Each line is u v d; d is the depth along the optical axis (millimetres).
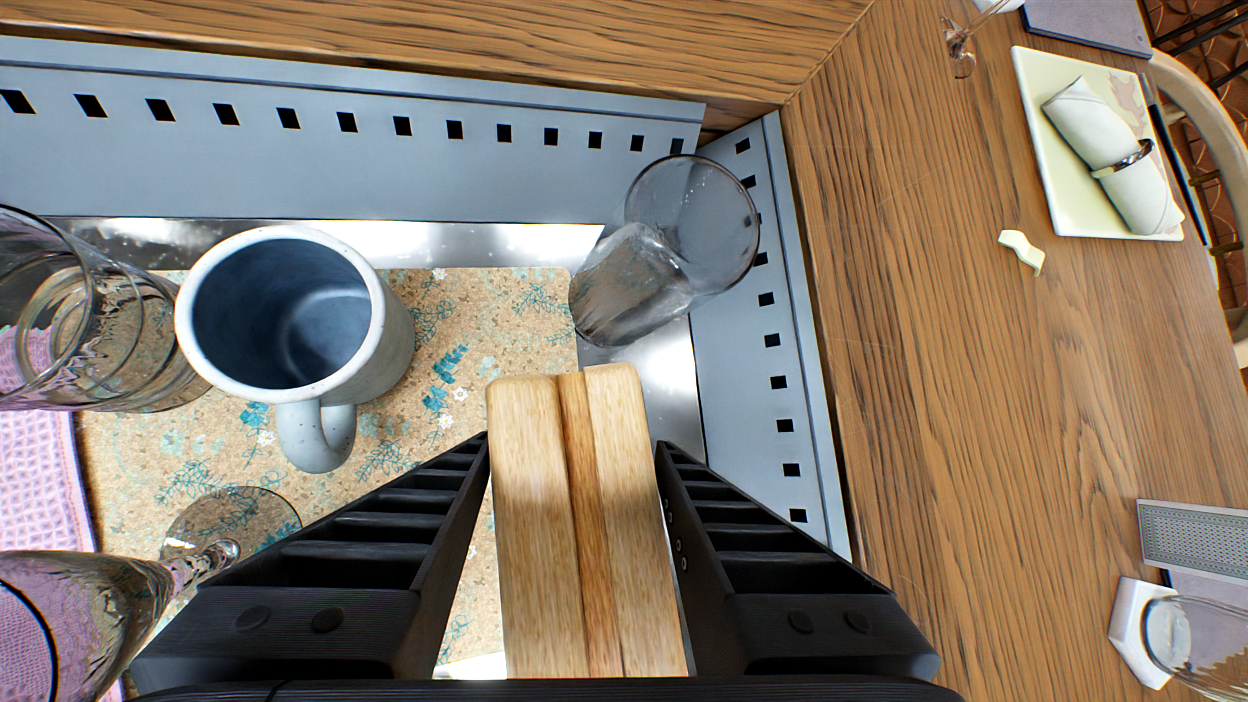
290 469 251
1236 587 405
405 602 70
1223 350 471
